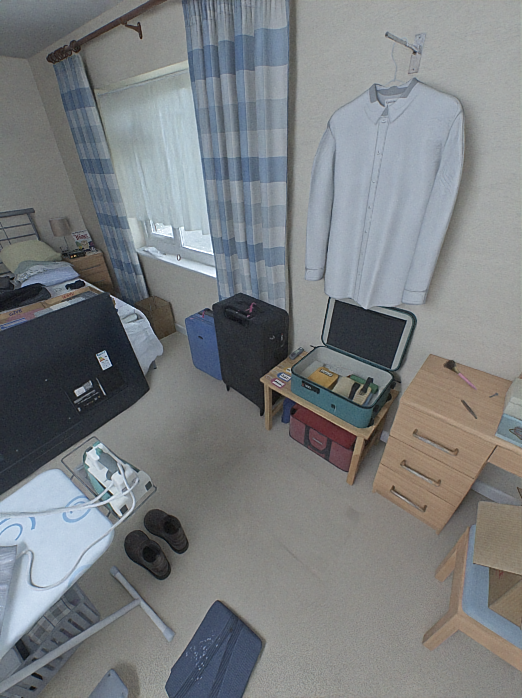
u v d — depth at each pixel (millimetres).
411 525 1492
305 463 1800
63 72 2235
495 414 1121
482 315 1247
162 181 2308
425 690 1046
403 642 1147
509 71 913
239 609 1245
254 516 1554
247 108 1398
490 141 1006
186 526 1524
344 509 1568
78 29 2119
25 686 1021
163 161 2155
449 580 1302
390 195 1102
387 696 1037
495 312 1212
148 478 829
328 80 1240
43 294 2550
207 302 2572
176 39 1630
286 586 1304
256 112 1441
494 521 897
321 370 1663
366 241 1246
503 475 1497
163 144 2272
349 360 1696
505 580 830
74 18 1957
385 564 1359
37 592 666
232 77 1399
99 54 2089
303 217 1598
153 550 1406
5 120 2792
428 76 1036
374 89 1015
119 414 2187
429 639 1090
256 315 1792
